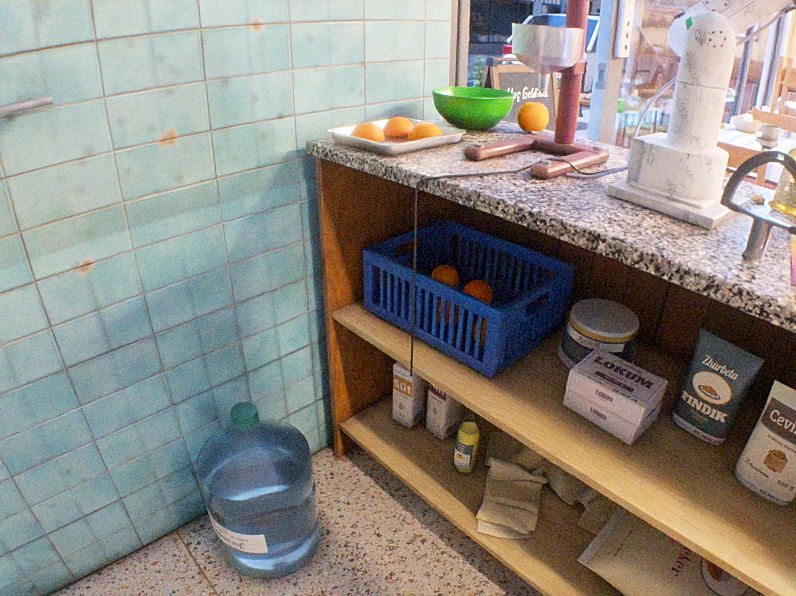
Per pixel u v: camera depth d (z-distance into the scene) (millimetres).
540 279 1377
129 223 960
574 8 879
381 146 970
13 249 825
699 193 719
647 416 906
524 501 1219
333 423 1520
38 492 1011
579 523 1182
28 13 696
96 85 820
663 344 1151
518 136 1167
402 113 1317
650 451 888
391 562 1260
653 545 984
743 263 587
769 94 4344
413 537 1327
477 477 1332
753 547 687
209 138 1006
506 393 1045
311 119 1147
